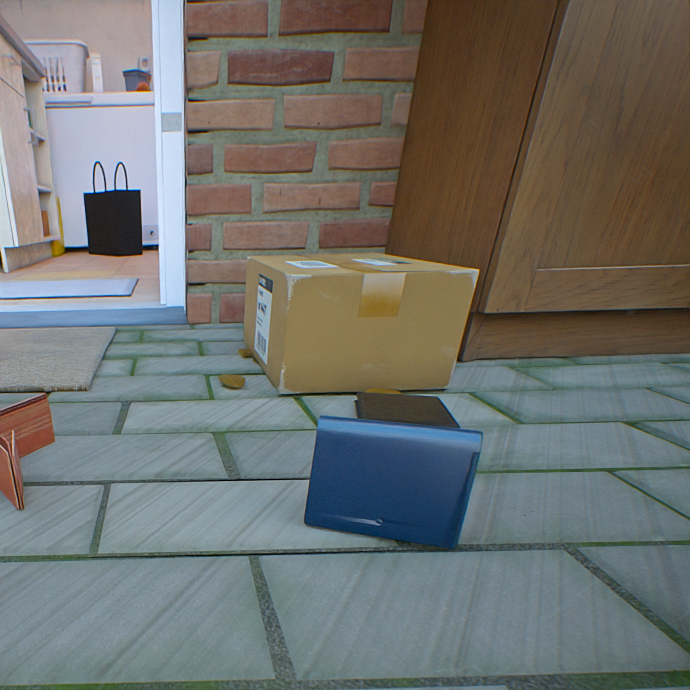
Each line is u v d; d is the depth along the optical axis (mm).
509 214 644
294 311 587
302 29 847
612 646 263
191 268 1026
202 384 688
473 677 251
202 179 954
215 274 1033
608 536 349
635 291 687
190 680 254
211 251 1016
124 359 829
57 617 293
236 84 886
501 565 326
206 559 339
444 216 792
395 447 332
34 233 2459
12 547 359
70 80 3065
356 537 357
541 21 580
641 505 384
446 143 782
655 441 485
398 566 328
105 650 269
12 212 2128
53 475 454
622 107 594
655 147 613
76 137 3074
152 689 251
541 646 265
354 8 834
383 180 957
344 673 254
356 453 341
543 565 325
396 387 635
